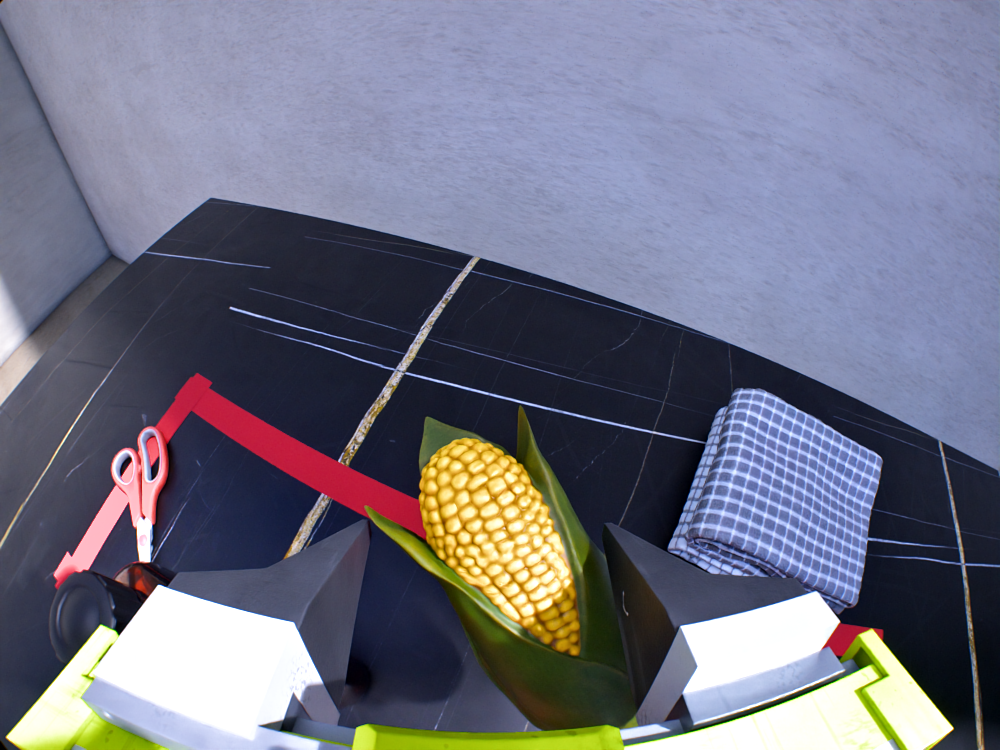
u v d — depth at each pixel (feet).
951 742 0.515
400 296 1.495
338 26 1.742
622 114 1.689
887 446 1.218
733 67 1.293
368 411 1.199
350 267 1.583
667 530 1.034
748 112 1.411
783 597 0.246
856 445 0.924
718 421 1.143
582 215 2.193
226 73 2.179
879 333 1.773
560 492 0.425
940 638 0.731
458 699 0.749
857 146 1.238
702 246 2.011
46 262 4.729
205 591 0.230
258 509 0.977
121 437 1.029
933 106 0.909
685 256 2.100
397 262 1.612
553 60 1.605
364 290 1.505
